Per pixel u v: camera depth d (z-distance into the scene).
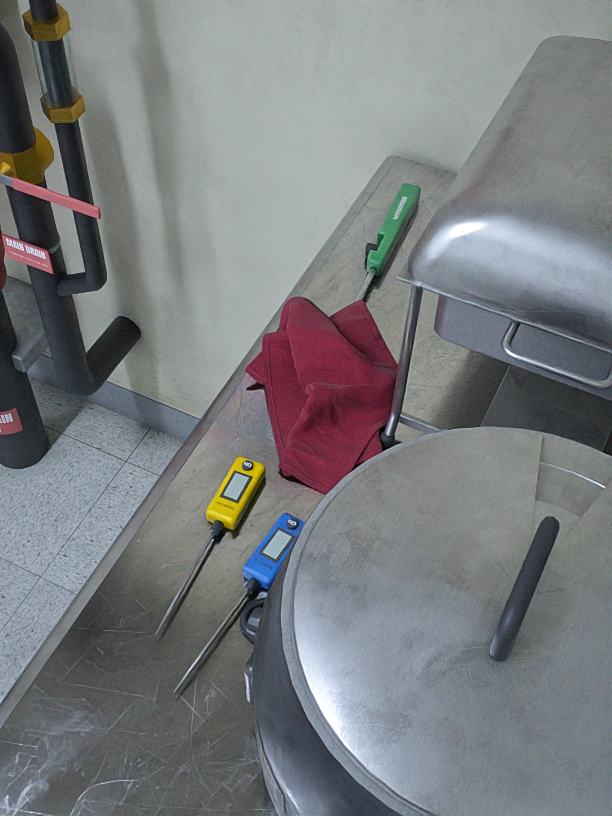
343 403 1.056
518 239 0.831
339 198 1.477
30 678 0.896
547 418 1.041
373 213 1.275
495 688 0.586
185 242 1.705
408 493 0.676
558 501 0.683
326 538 0.659
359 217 1.271
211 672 0.901
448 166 1.347
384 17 1.229
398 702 0.587
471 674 0.591
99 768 0.847
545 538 0.601
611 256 0.811
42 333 1.929
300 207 1.526
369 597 0.627
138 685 0.893
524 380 1.072
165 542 0.982
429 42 1.226
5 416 1.989
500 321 0.909
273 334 1.108
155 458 2.146
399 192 1.266
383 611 0.620
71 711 0.877
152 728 0.869
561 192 0.842
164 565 0.967
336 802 0.594
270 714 0.644
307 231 1.556
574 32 1.133
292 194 1.514
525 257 0.829
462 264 0.854
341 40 1.281
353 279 1.203
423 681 0.592
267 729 0.651
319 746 0.588
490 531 0.649
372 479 0.688
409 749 0.572
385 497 0.675
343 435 1.058
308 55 1.320
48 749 0.857
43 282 1.618
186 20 1.368
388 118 1.335
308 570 0.645
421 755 0.570
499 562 0.631
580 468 0.700
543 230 0.826
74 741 0.861
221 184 1.567
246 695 0.829
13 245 1.570
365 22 1.246
